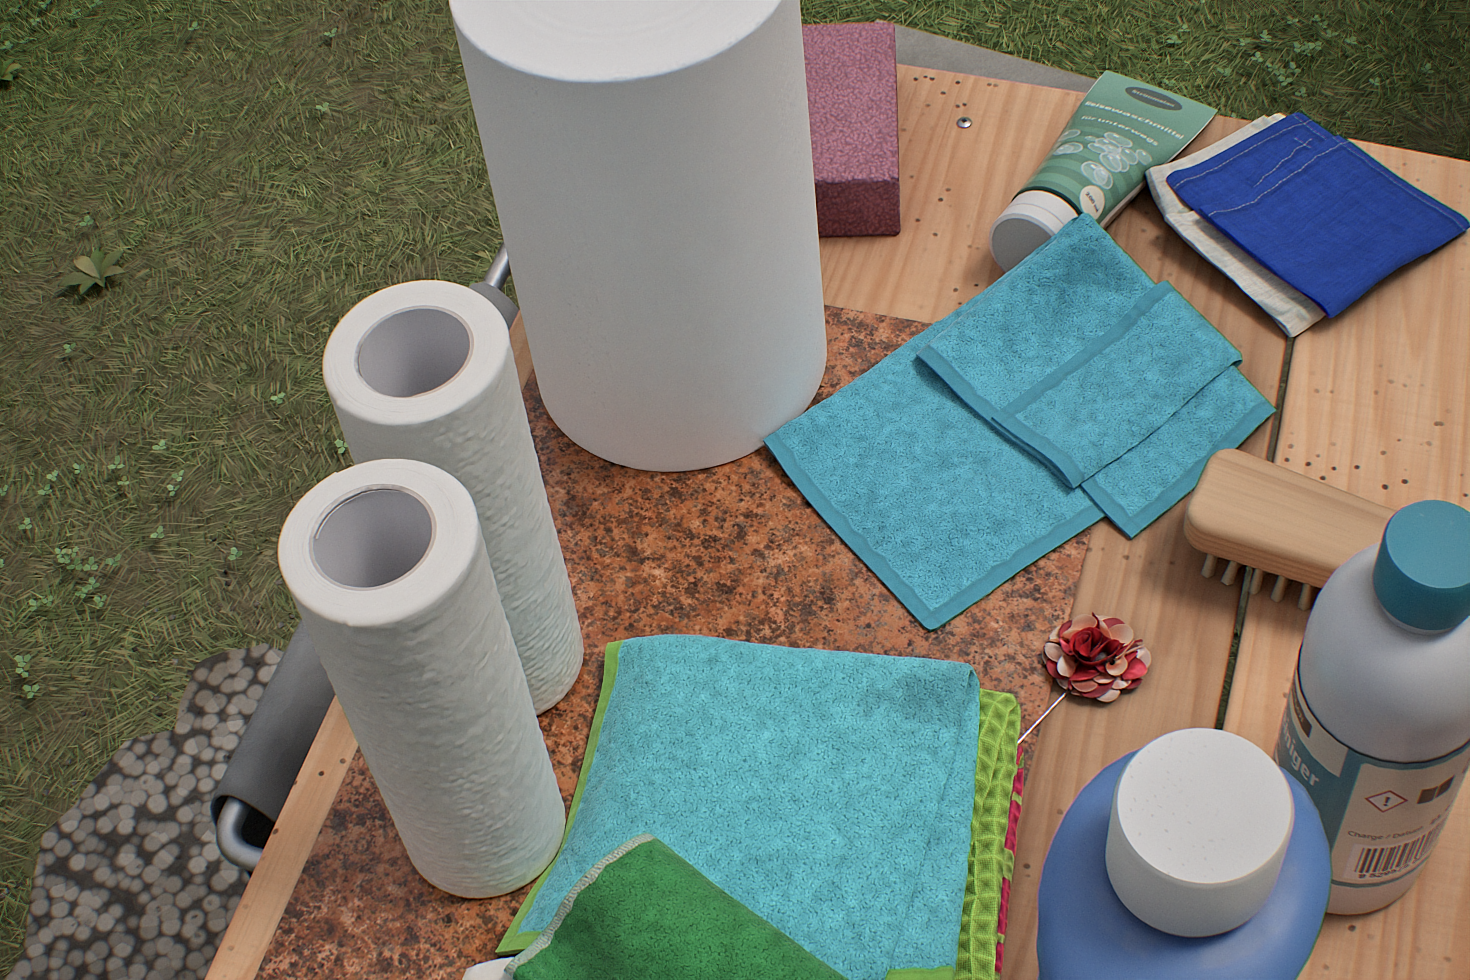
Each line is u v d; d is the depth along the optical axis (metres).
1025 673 0.861
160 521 2.072
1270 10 2.396
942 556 0.893
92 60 2.548
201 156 2.408
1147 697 0.849
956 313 0.973
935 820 0.792
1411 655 0.652
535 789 0.786
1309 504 0.849
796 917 0.767
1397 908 0.778
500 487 0.757
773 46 0.786
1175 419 0.925
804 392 0.947
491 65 0.777
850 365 0.972
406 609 0.662
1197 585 0.880
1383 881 0.751
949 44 2.395
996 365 0.948
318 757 0.869
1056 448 0.911
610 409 0.915
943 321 0.972
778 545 0.913
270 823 0.992
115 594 2.021
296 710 0.936
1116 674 0.844
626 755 0.825
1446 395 0.930
